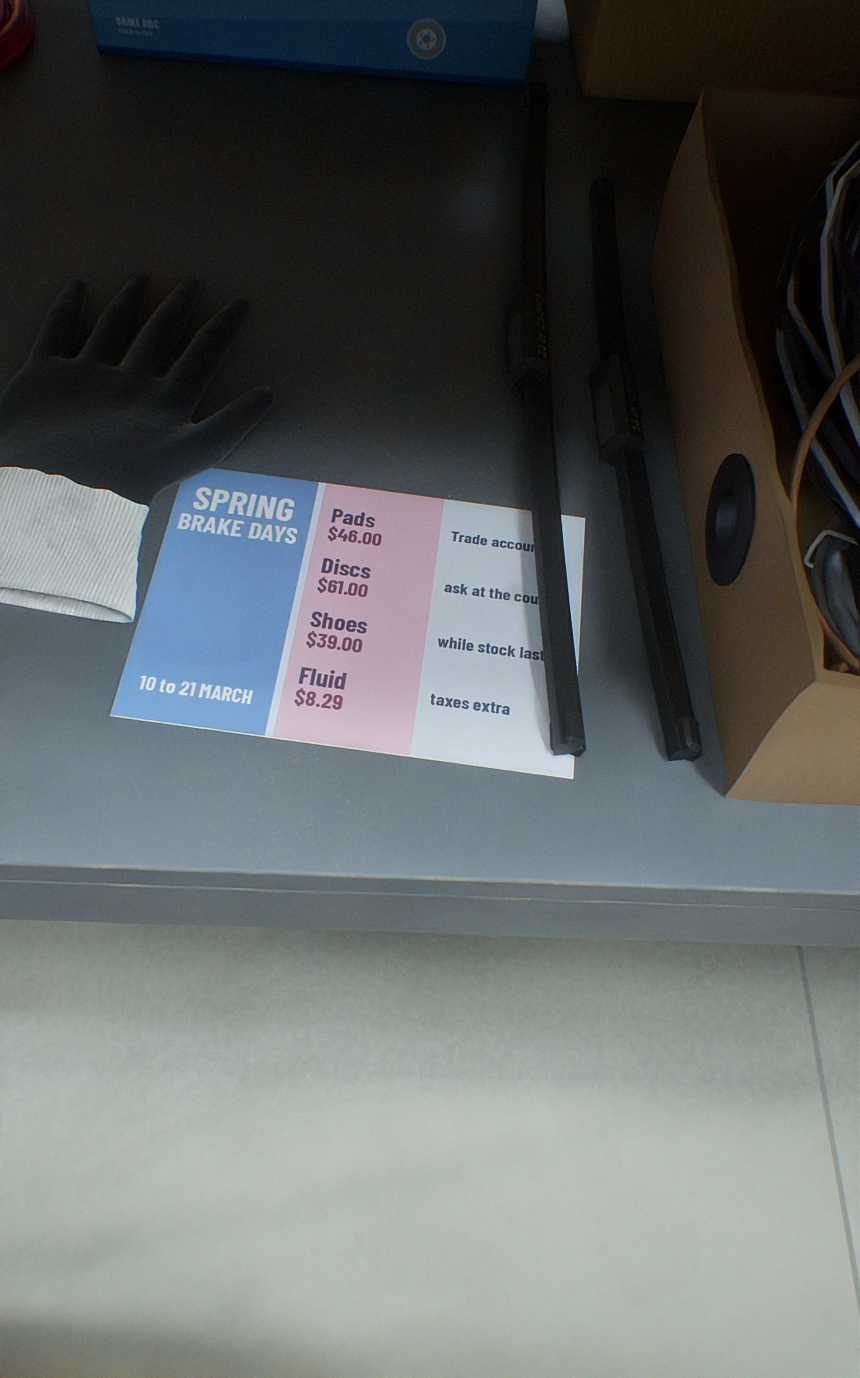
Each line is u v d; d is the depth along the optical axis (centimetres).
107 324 56.9
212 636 49.6
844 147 59.6
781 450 57.5
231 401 57.4
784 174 61.1
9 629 49.3
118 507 51.2
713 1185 74.1
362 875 44.4
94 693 47.9
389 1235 71.3
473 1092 76.2
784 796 46.6
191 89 71.5
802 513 55.4
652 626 49.8
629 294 63.8
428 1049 77.5
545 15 78.9
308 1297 69.2
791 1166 75.0
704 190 54.0
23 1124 73.3
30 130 68.1
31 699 47.5
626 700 49.4
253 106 70.9
